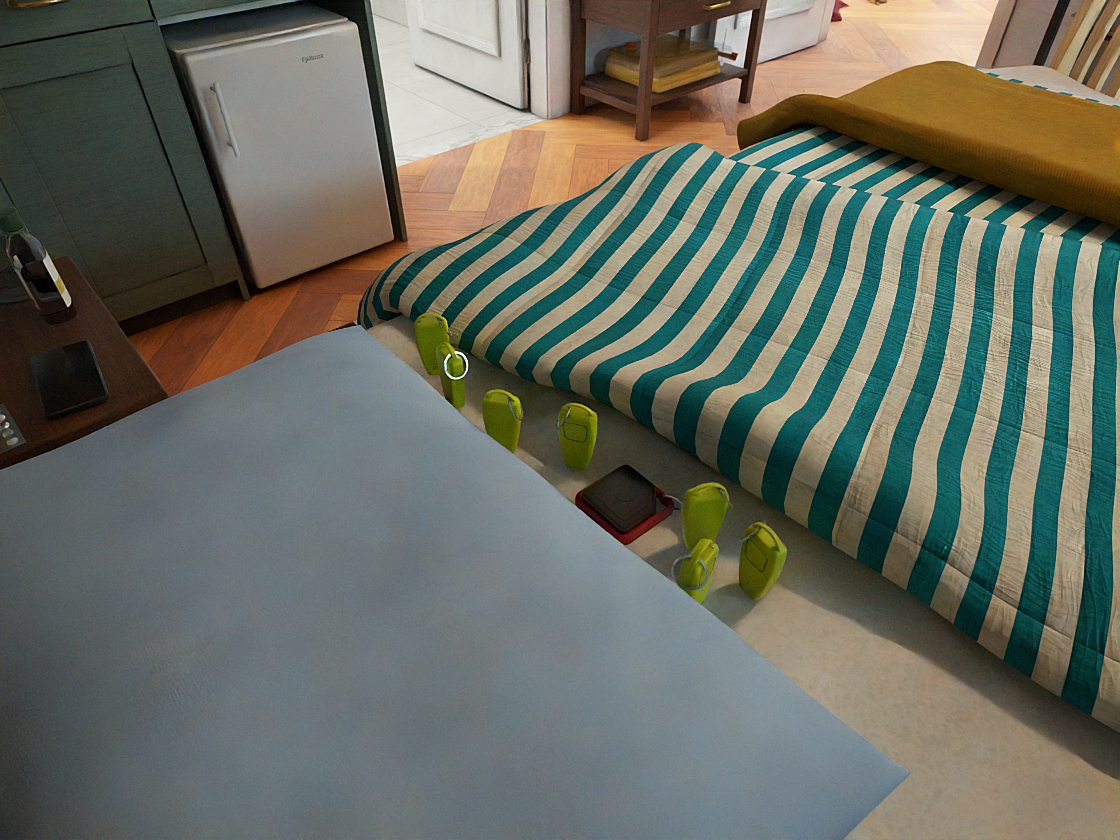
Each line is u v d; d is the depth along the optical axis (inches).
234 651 17.99
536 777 15.95
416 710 16.94
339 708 16.98
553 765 16.13
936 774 21.10
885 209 40.64
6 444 33.15
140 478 22.55
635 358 31.06
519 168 107.18
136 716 16.67
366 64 78.36
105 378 36.69
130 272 71.35
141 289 72.55
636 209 41.65
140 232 70.09
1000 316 34.24
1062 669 21.90
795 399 29.51
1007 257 36.95
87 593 19.28
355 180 81.42
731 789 16.77
